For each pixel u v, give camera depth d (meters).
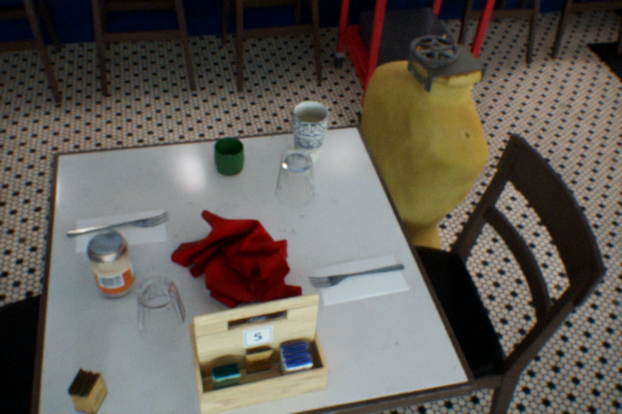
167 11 2.987
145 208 1.250
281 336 0.961
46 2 2.830
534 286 1.354
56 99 2.662
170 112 2.672
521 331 1.986
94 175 1.308
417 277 1.165
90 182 1.293
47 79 2.786
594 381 1.876
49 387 0.974
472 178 1.562
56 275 1.123
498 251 2.218
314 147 1.340
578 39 3.293
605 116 2.824
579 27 3.384
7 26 2.884
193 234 1.209
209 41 3.084
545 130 2.727
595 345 1.965
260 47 3.073
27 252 2.099
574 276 1.210
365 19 2.680
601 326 2.017
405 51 2.550
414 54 1.484
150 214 1.236
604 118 2.812
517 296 2.082
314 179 1.338
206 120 2.648
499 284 2.114
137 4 2.854
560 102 2.881
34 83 2.760
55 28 2.923
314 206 1.280
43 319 1.059
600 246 2.262
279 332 0.951
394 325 1.087
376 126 1.690
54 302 1.083
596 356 1.937
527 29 3.337
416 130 1.568
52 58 2.902
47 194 2.292
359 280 1.148
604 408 1.815
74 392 0.903
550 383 1.863
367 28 2.651
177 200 1.271
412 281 1.157
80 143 2.499
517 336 1.972
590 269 1.144
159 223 1.213
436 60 1.464
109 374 0.994
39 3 2.635
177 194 1.283
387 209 1.286
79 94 2.722
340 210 1.276
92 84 2.779
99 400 0.943
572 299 1.193
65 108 2.649
